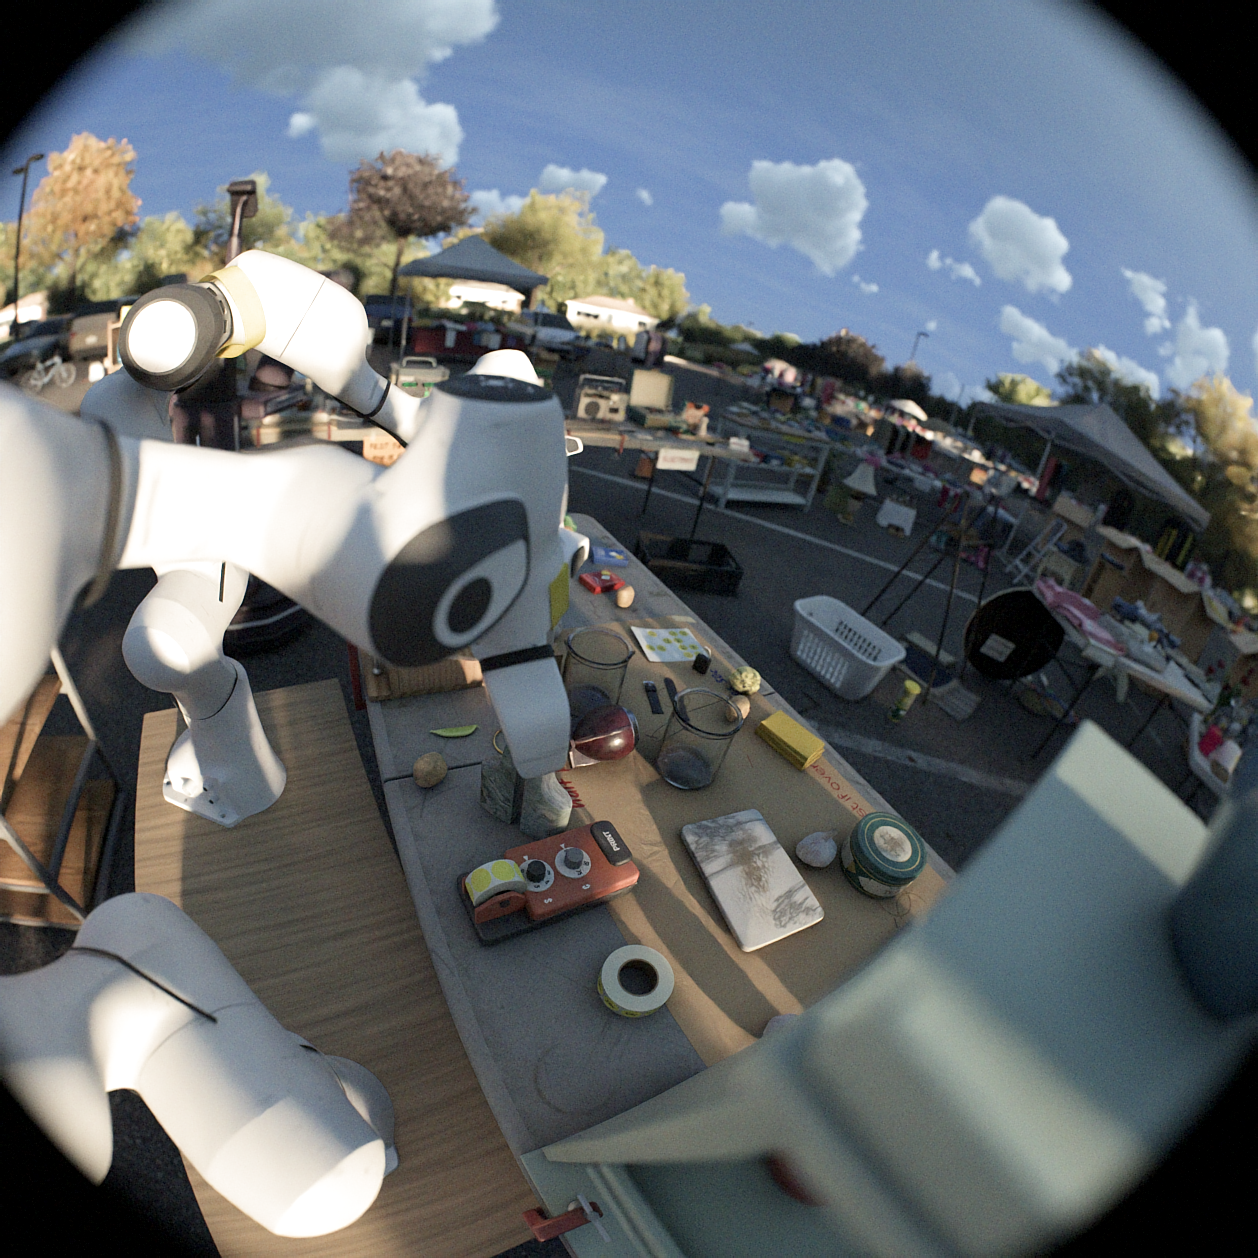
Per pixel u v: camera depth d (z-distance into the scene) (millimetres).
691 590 3027
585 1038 423
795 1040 56
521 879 502
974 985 63
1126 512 5559
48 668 1299
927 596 3912
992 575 5139
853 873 642
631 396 3383
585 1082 381
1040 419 5914
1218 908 51
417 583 221
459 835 612
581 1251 218
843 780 836
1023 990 61
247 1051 165
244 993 207
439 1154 337
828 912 602
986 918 76
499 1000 442
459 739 753
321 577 226
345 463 254
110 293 33095
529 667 387
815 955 543
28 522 72
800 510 5189
